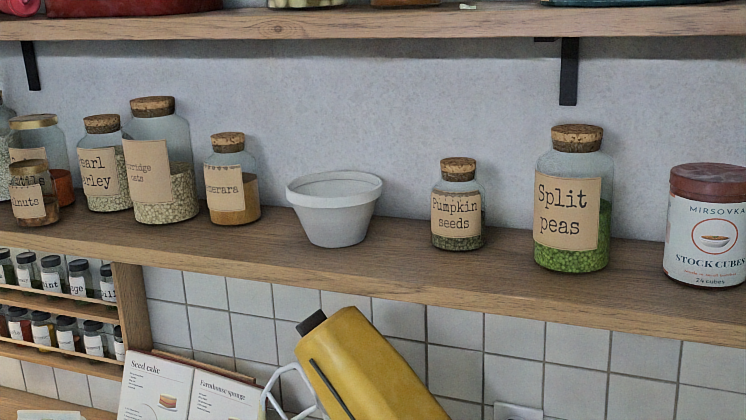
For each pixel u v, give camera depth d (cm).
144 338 153.2
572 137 94.0
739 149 101.3
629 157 107.3
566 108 108.7
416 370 132.0
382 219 124.0
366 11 93.3
